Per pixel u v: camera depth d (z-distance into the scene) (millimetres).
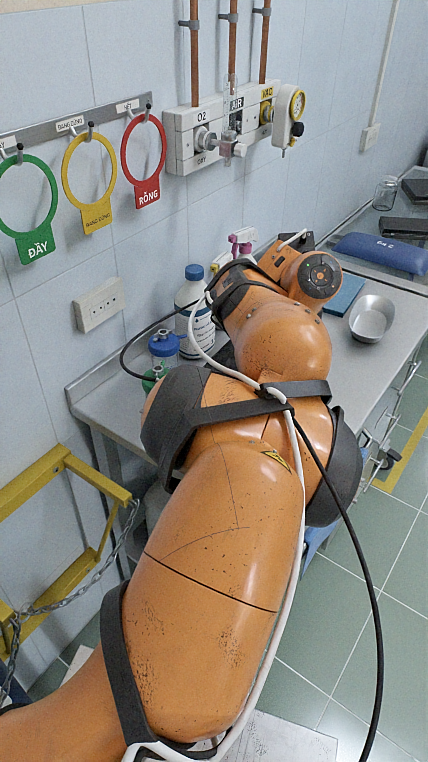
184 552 338
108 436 1082
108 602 360
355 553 1828
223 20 1032
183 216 1188
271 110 1180
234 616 325
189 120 995
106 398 1129
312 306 768
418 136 2495
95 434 1177
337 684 1510
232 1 980
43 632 1434
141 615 333
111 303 1065
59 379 1063
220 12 1016
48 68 764
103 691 321
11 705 381
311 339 482
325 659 1561
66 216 905
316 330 492
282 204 1582
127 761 294
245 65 1151
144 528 1583
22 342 939
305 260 753
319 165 1690
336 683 1512
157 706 308
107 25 817
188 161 1044
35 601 1329
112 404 1115
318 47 1380
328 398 520
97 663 339
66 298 985
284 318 492
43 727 329
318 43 1372
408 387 2496
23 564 1223
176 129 996
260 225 1519
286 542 354
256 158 1349
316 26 1329
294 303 543
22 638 1280
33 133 781
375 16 1586
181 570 333
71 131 830
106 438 1182
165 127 1009
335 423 468
